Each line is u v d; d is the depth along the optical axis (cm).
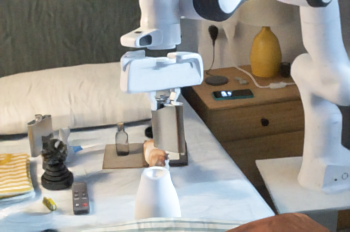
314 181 216.5
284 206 209.4
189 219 171.1
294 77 215.2
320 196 213.6
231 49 306.5
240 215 192.2
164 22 157.6
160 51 290.4
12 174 209.2
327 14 194.9
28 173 211.0
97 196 204.4
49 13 272.5
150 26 158.2
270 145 281.9
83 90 245.3
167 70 163.1
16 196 201.8
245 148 279.5
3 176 208.1
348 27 316.9
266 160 236.6
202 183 209.3
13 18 269.6
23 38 273.5
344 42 319.3
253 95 275.0
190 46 301.3
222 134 274.5
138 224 171.3
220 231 168.1
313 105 211.8
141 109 243.3
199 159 223.2
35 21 272.1
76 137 240.5
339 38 199.9
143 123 249.2
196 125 246.3
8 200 200.3
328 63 199.8
